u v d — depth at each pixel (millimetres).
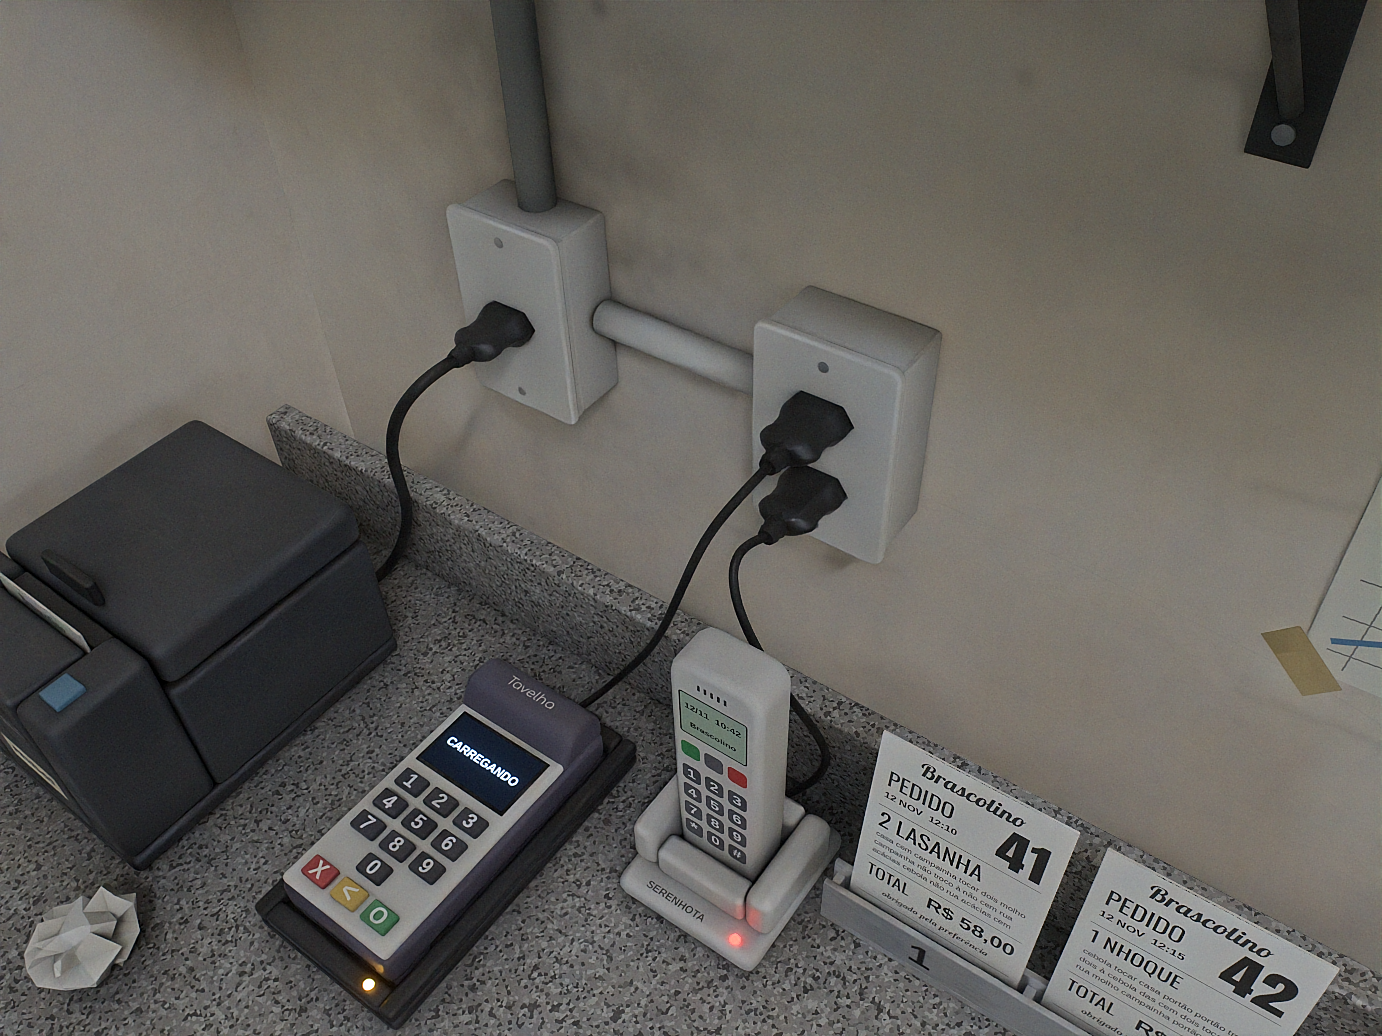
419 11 603
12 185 632
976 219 480
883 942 484
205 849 630
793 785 651
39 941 556
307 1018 561
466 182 662
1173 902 385
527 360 649
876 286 532
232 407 817
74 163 656
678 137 550
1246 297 431
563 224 599
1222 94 394
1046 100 433
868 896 482
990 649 628
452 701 699
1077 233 457
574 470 768
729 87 515
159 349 750
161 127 691
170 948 589
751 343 601
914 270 514
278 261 800
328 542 634
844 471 549
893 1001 561
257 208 769
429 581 772
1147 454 497
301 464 799
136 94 670
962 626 631
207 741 617
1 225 635
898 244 511
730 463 668
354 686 709
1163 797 615
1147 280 451
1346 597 477
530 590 707
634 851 623
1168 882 382
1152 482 504
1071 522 544
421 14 604
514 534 702
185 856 627
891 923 471
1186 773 594
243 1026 559
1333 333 419
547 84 580
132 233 702
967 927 454
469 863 574
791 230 542
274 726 656
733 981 570
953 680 662
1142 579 538
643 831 582
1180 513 505
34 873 621
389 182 705
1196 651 544
